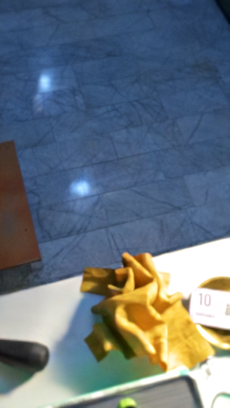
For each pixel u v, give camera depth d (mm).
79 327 847
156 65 2579
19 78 2484
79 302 872
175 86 2500
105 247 1985
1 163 1802
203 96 2470
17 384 792
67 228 2025
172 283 899
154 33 2718
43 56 2579
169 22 2776
